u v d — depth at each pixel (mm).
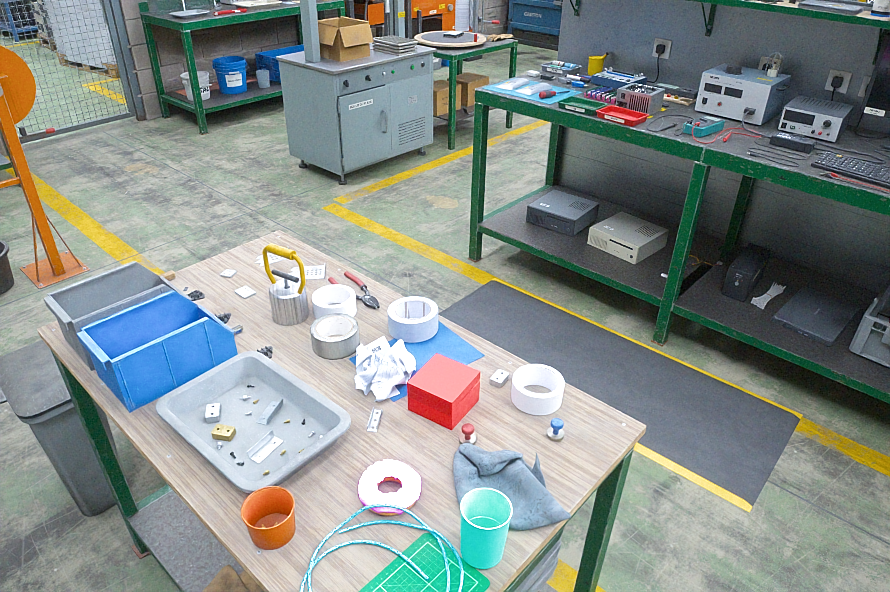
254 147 4751
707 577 1791
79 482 1841
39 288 3045
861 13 2257
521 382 1245
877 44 2342
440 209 3856
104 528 1903
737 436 2255
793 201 2797
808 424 2320
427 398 1149
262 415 1175
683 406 2387
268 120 5311
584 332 2784
